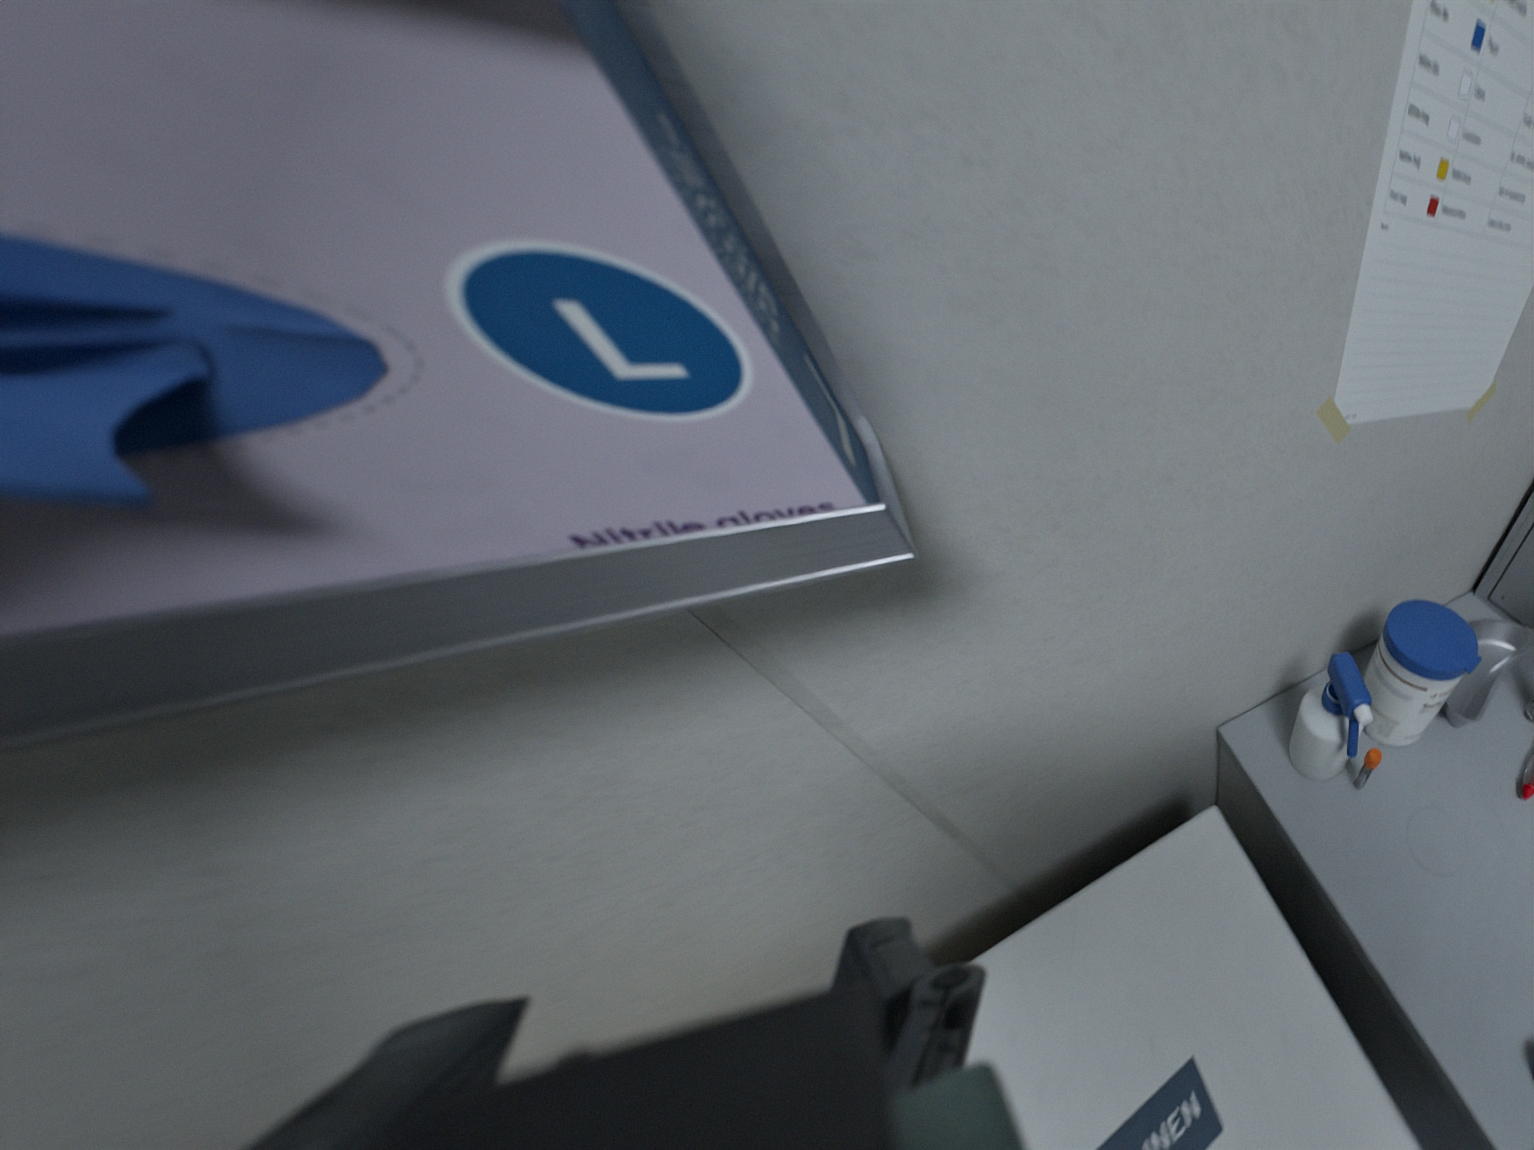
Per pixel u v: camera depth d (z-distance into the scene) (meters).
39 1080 0.156
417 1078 0.075
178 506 0.079
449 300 0.082
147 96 0.061
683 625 0.186
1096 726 0.402
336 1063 0.207
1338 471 0.387
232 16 0.061
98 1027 0.157
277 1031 0.187
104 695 0.080
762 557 0.124
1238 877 0.447
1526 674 0.719
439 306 0.082
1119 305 0.210
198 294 0.070
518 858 0.201
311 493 0.085
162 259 0.067
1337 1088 0.357
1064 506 0.255
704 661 0.198
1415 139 0.246
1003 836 0.420
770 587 0.129
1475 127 0.264
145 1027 0.164
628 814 0.217
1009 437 0.216
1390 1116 0.352
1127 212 0.191
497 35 0.071
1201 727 0.528
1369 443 0.389
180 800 0.139
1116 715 0.410
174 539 0.080
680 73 0.116
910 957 0.117
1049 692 0.339
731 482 0.118
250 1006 0.177
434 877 0.187
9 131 0.058
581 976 0.253
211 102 0.063
